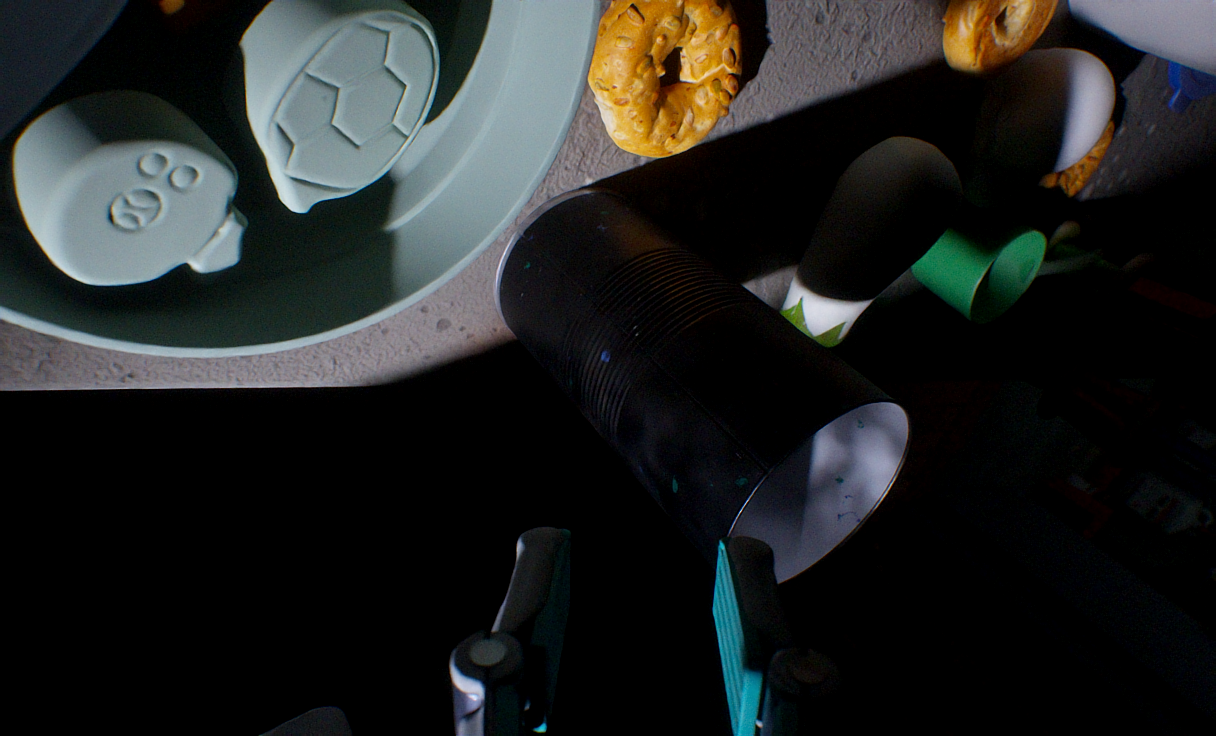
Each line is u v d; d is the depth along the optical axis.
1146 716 2.486
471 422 1.595
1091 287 0.704
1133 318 0.694
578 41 0.201
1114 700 2.537
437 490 1.652
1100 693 2.569
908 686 2.239
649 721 2.074
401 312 0.391
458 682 0.151
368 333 0.387
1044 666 2.706
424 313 0.398
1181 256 0.752
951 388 2.802
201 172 0.174
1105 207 0.766
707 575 2.575
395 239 0.226
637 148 0.388
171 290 0.199
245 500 1.397
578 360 0.350
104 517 1.264
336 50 0.178
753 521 0.358
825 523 0.349
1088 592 3.043
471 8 0.223
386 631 1.829
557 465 1.827
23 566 1.236
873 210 0.466
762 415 0.280
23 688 1.359
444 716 1.742
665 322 0.323
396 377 0.412
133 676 1.485
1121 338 0.966
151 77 0.255
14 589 1.249
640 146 0.385
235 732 1.657
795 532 0.351
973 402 2.988
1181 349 0.754
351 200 0.234
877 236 0.471
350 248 0.224
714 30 0.369
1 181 0.183
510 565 1.946
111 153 0.157
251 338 0.197
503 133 0.223
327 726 0.263
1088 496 4.099
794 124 0.467
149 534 1.327
